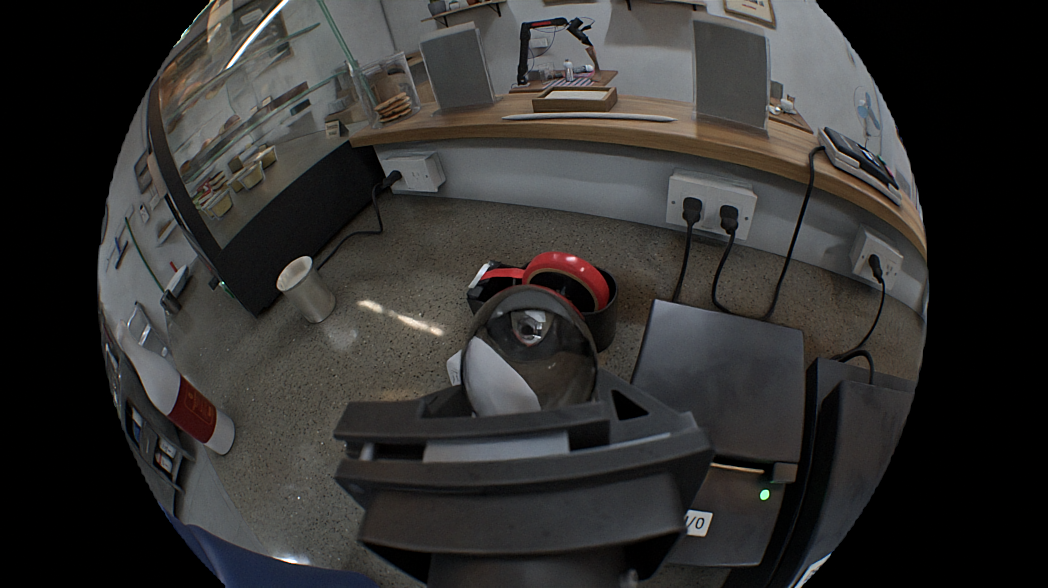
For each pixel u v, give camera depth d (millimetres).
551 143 475
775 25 1107
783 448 146
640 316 390
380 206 710
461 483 74
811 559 60
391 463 82
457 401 137
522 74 1917
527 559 58
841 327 291
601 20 1843
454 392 136
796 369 179
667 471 70
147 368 211
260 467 322
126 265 934
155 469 706
